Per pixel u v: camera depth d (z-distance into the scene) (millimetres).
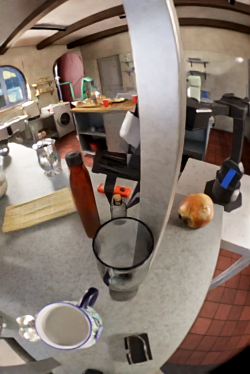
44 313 136
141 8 50
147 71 73
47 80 3590
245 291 409
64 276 261
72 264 286
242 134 313
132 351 92
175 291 188
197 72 2675
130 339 116
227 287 556
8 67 2928
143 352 85
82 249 319
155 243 147
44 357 84
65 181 566
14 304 191
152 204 122
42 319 129
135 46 68
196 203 299
